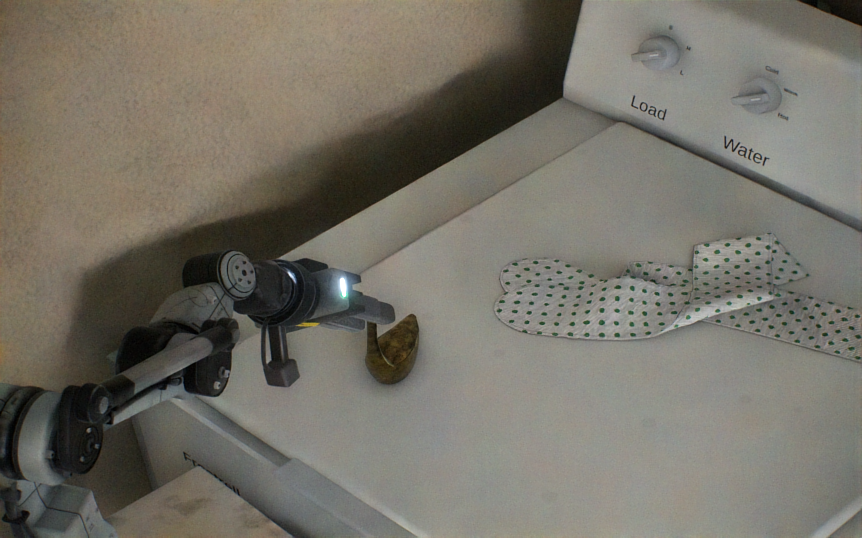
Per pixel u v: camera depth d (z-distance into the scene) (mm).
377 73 1935
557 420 1506
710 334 1579
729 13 1726
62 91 1637
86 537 1129
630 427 1495
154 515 1526
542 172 1774
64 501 1123
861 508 1421
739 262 1644
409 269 1668
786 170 1734
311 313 1376
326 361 1576
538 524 1416
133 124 1724
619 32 1820
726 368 1544
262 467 1520
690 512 1417
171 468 1686
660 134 1829
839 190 1699
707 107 1775
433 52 1981
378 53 1918
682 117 1800
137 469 2007
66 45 1611
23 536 1104
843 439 1470
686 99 1789
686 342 1573
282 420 1521
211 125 1800
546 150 1834
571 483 1449
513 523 1418
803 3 1727
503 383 1544
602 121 1869
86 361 1854
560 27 2119
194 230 1865
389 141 2011
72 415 1027
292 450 1495
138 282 1847
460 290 1641
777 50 1697
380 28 1899
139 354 1231
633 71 1824
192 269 1311
